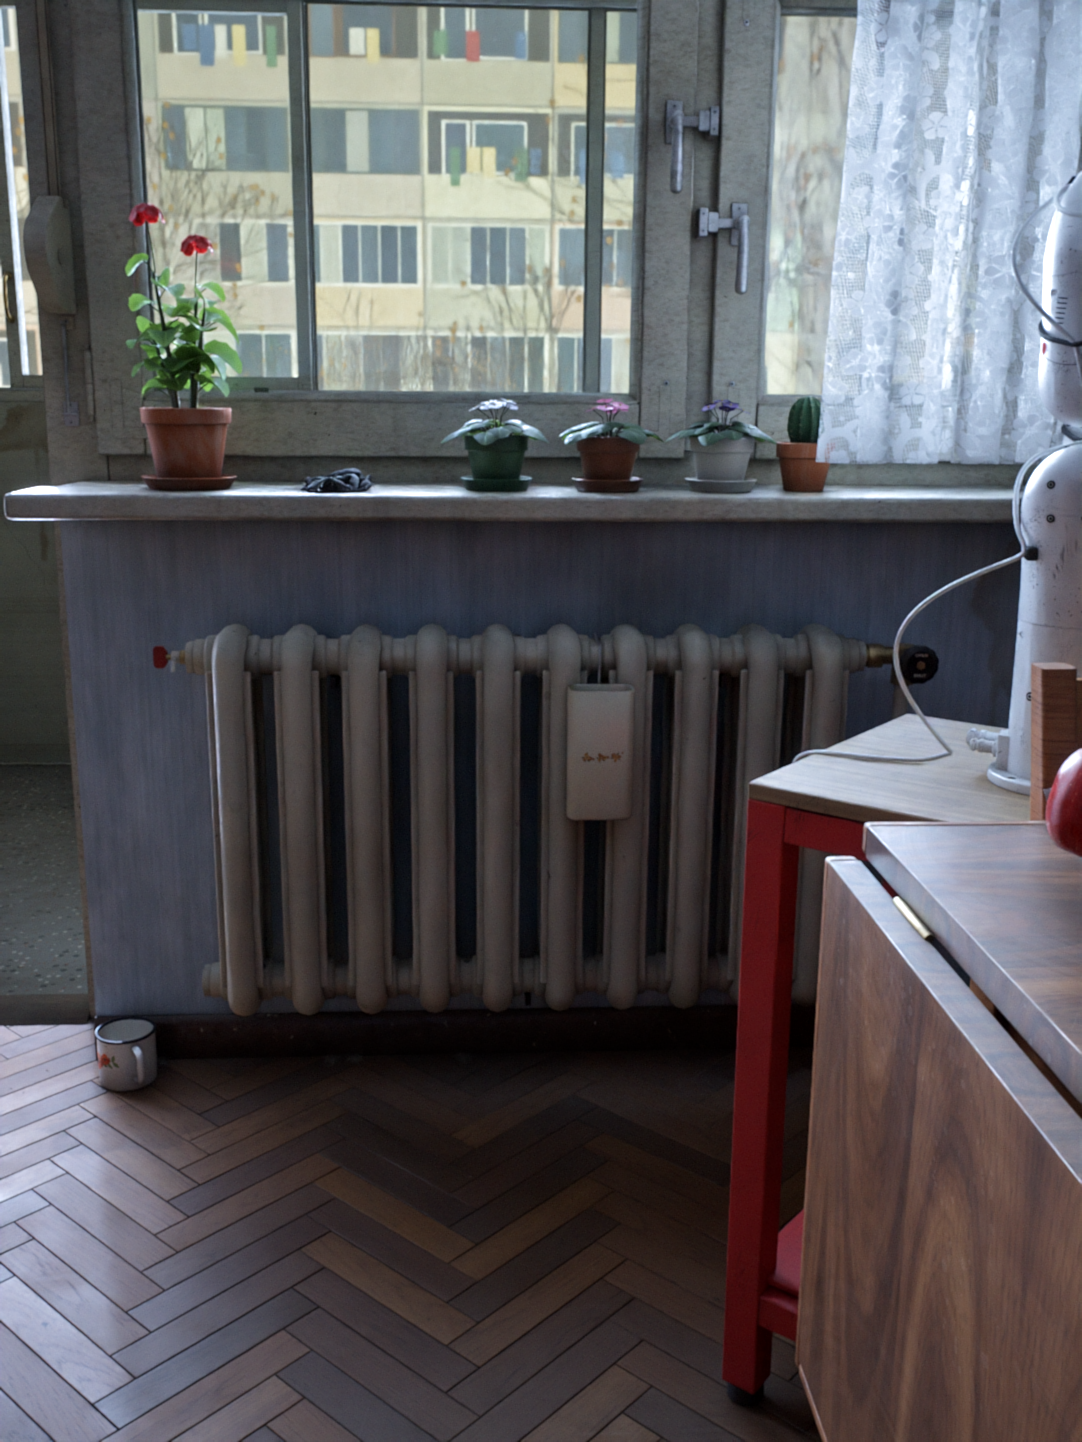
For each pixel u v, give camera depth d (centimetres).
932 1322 70.9
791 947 131.9
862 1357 83.5
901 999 75.7
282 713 188.0
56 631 378.6
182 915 211.0
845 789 125.7
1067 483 117.8
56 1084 206.8
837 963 88.6
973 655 208.7
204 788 206.5
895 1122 76.8
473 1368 147.3
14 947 257.6
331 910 206.1
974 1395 65.0
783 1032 133.3
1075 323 116.4
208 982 200.4
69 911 275.8
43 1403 141.6
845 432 174.3
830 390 174.0
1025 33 168.3
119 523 196.7
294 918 193.8
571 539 201.0
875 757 135.6
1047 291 118.8
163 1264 164.4
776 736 193.1
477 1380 145.5
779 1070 133.9
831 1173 90.3
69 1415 140.0
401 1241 169.2
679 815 194.5
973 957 71.6
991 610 207.2
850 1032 85.7
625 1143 191.9
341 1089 206.1
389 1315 155.6
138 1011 214.2
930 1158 71.1
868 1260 82.1
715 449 191.5
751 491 197.1
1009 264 170.9
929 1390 71.4
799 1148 191.0
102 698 202.4
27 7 192.7
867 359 172.1
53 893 285.6
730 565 203.3
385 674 187.9
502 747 189.5
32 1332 152.2
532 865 212.4
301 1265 164.4
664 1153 189.5
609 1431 138.5
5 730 384.2
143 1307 156.6
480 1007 217.4
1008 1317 60.9
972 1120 65.1
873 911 81.9
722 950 211.1
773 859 127.7
